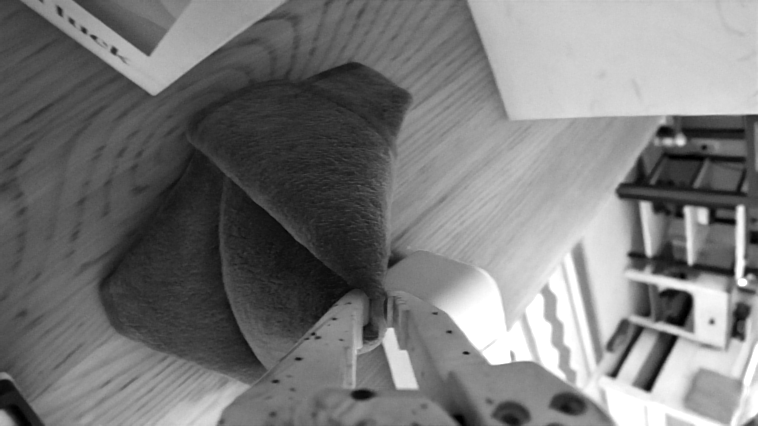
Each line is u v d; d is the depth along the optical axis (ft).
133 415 0.620
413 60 0.862
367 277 0.427
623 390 7.409
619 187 6.503
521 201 1.136
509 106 1.033
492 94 1.017
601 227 7.018
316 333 0.357
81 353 0.568
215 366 0.643
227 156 0.533
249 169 0.516
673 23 0.651
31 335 0.525
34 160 0.508
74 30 0.475
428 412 0.209
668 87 0.725
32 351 0.527
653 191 6.079
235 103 0.595
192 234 0.611
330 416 0.208
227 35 0.297
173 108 0.609
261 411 0.241
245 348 0.684
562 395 0.221
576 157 1.284
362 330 0.442
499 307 0.725
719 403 6.231
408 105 0.632
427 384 0.334
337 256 0.444
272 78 0.694
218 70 0.640
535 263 1.215
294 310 0.507
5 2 0.457
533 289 1.227
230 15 0.267
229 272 0.577
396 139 0.604
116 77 0.557
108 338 0.590
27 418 0.354
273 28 0.683
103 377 0.589
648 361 7.926
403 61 0.848
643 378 7.714
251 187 0.512
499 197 1.078
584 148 1.309
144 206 0.602
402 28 0.836
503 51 0.947
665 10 0.648
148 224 0.609
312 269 0.530
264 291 0.542
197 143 0.563
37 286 0.526
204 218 0.633
